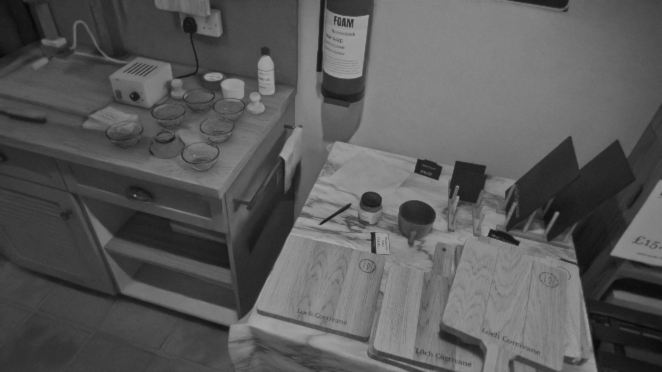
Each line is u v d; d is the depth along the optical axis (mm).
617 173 1179
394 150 1741
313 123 1767
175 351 1765
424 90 1547
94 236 1617
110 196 1398
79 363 1699
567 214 1282
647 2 1199
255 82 1658
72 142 1304
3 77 1532
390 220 1355
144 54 1752
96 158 1256
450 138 1638
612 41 1284
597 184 1231
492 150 1621
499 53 1396
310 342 1028
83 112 1400
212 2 1531
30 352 1717
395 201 1423
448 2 1343
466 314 975
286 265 1166
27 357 1701
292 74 1624
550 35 1321
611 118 1426
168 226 1758
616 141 1256
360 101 1645
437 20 1386
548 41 1334
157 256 1640
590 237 1604
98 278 1776
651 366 1182
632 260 1374
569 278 1134
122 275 1820
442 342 998
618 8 1227
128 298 1935
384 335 1002
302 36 1545
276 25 1520
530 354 911
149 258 1630
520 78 1427
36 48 1757
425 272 1149
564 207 1313
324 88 1478
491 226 1365
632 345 1228
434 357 969
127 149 1296
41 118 1342
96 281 1798
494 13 1327
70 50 1490
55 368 1677
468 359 971
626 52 1292
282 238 2020
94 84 1535
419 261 1238
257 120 1461
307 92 1683
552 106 1456
